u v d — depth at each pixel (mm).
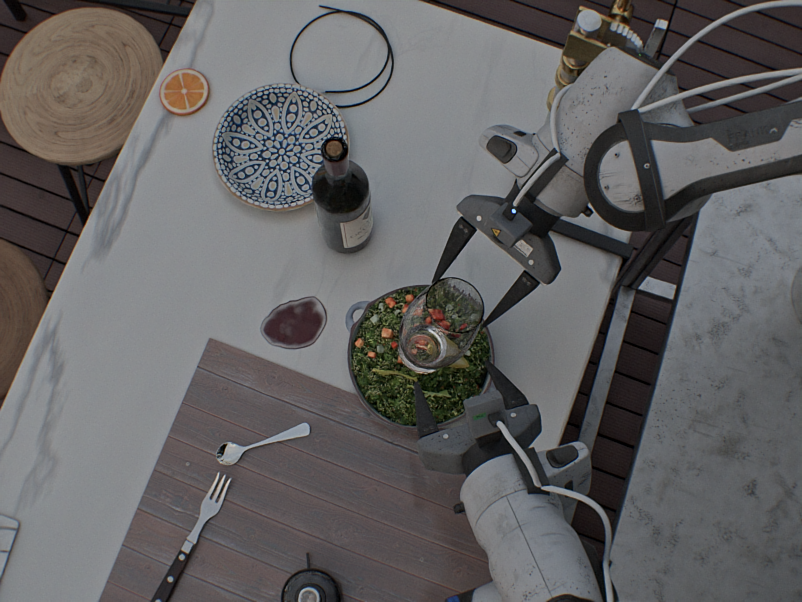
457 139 1513
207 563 1354
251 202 1456
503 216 1026
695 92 914
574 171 1027
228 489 1380
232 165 1490
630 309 2252
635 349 2371
